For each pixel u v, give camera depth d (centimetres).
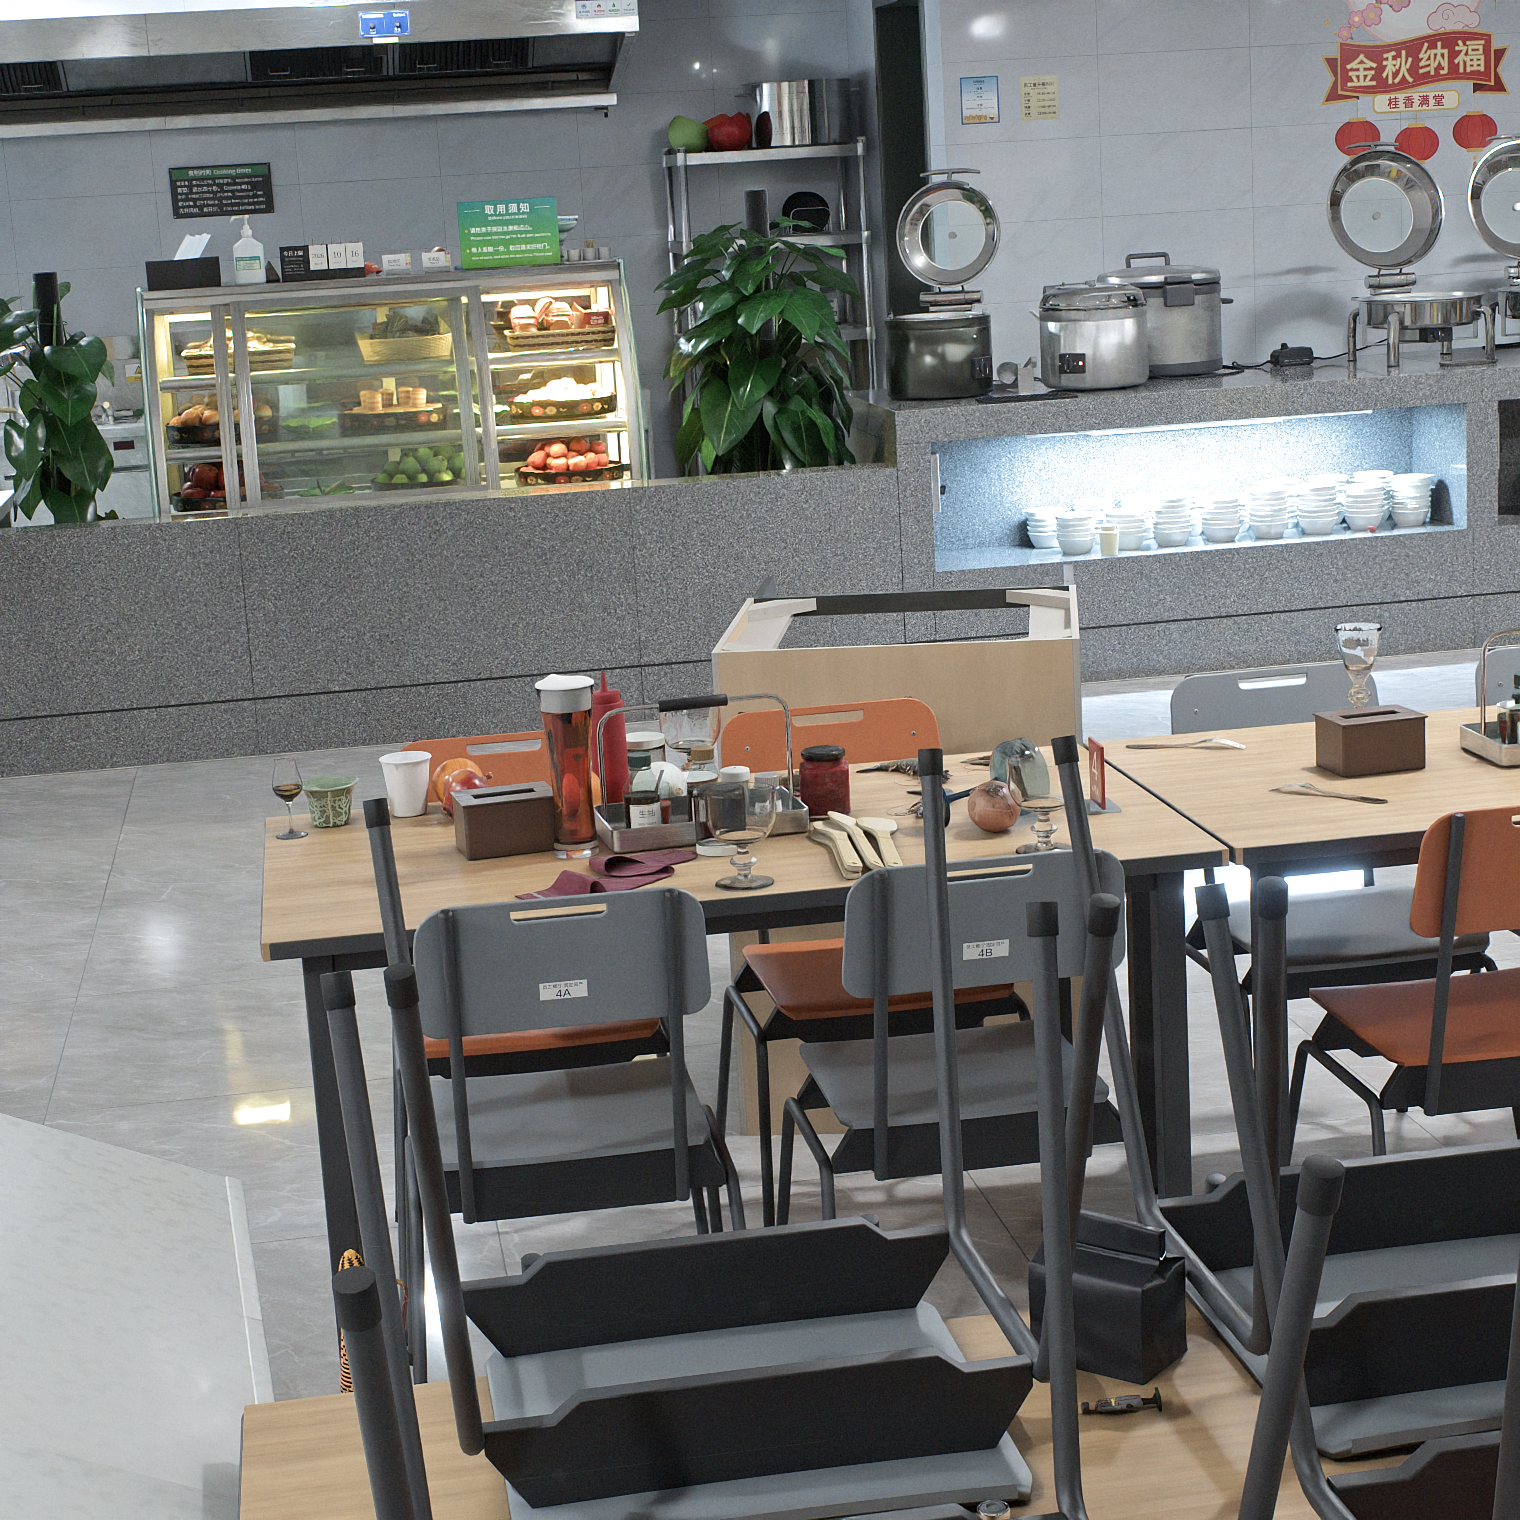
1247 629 899.6
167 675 844.8
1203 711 462.8
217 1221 272.1
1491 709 454.3
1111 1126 372.1
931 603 530.0
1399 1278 227.5
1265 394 885.0
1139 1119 230.8
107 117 1123.4
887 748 457.4
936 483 881.1
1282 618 900.8
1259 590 897.6
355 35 1056.9
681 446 924.8
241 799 795.2
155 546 836.6
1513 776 406.7
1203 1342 220.8
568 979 348.4
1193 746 439.4
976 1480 197.3
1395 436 942.3
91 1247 252.7
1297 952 430.3
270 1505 202.4
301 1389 399.8
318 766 834.9
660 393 1217.7
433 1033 348.6
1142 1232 214.6
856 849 386.0
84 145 1157.3
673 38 1188.6
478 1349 410.0
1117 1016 231.4
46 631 836.2
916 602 530.3
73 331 1171.4
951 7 1030.1
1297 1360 138.2
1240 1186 230.4
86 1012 593.5
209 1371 234.7
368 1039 563.1
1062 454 924.2
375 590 850.2
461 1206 360.9
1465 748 424.6
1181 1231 230.3
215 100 1115.6
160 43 1045.8
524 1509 197.1
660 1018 434.6
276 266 1179.9
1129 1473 199.7
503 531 853.2
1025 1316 227.7
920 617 880.6
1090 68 1043.2
